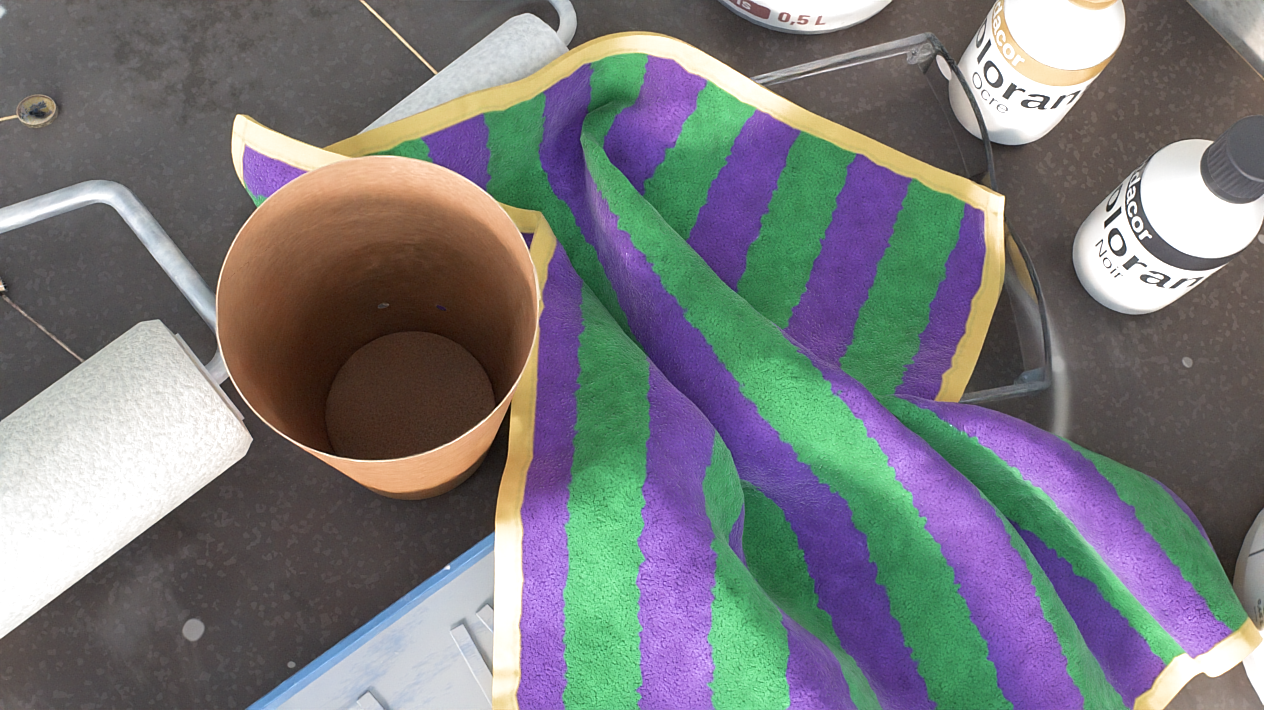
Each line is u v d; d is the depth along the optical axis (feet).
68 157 1.777
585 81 1.773
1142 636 1.696
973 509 1.615
